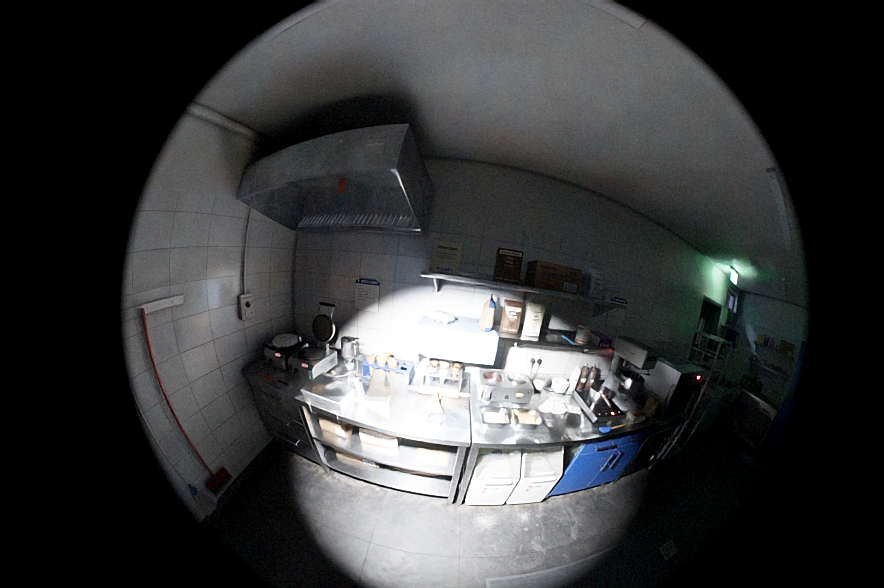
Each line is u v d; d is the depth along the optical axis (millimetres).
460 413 1112
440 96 607
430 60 370
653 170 688
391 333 1504
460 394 1260
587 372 1433
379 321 1486
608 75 261
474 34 232
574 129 676
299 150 564
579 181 1206
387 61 345
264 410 944
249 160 569
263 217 911
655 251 1364
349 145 581
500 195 1310
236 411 714
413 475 1174
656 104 260
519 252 1186
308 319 1484
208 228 457
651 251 1366
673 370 1014
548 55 277
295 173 590
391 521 842
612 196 1238
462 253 1393
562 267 1147
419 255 1394
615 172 909
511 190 1301
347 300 1453
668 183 710
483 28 200
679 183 638
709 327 1682
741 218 388
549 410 1191
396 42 248
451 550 686
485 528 890
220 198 474
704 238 1012
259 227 902
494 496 1024
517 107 631
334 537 544
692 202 709
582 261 1398
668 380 1041
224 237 609
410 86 525
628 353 1221
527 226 1353
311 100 450
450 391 1249
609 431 947
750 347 1056
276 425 968
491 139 954
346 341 1346
